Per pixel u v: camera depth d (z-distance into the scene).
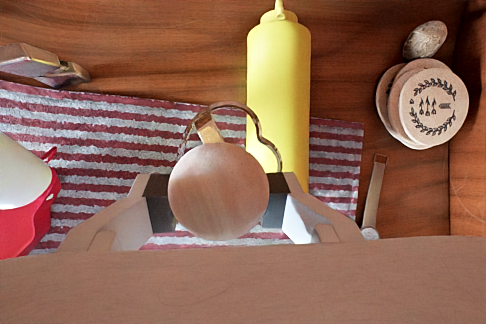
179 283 0.051
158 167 0.300
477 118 0.343
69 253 0.056
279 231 0.330
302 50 0.257
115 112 0.288
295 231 0.095
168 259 0.056
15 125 0.272
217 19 0.306
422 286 0.052
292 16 0.268
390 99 0.319
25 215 0.276
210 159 0.077
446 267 0.057
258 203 0.080
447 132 0.332
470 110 0.350
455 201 0.374
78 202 0.286
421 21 0.354
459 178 0.366
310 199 0.090
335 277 0.053
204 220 0.078
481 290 0.053
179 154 0.152
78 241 0.068
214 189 0.076
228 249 0.059
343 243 0.063
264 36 0.255
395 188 0.362
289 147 0.250
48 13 0.276
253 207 0.079
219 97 0.312
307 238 0.090
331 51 0.333
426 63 0.331
